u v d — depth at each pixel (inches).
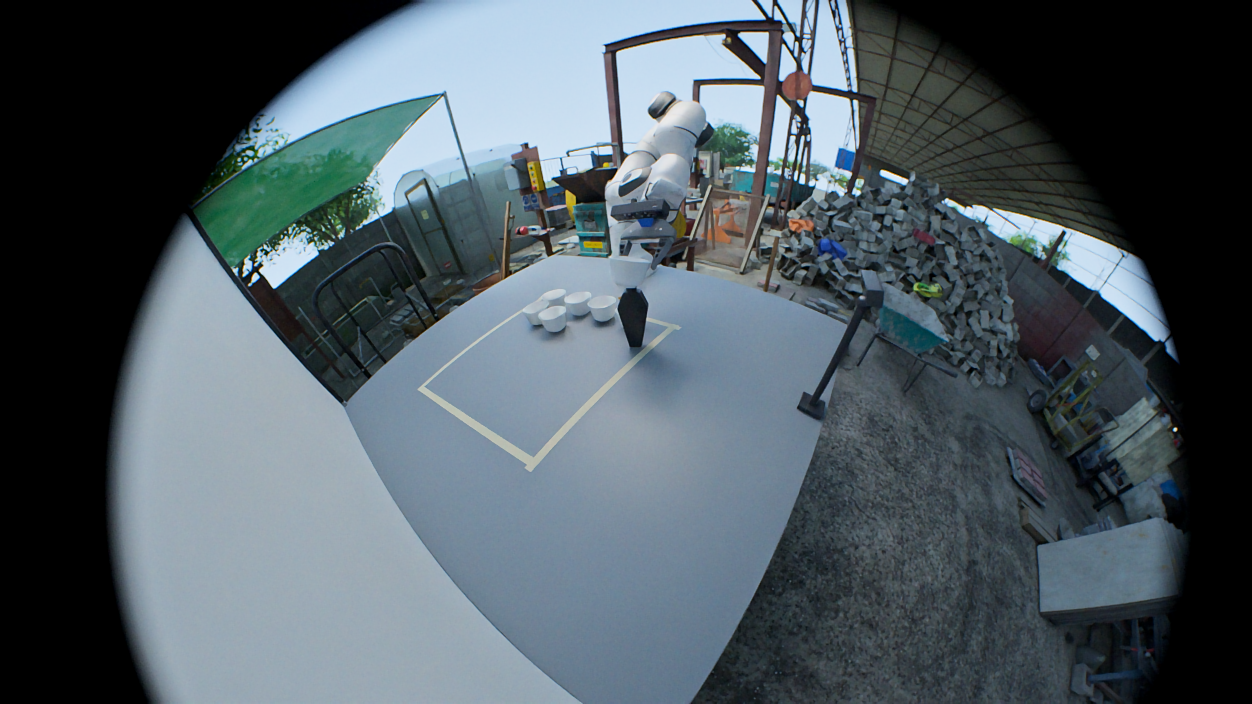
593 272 38.90
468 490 19.68
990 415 67.60
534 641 14.65
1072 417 75.03
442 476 20.46
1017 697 24.25
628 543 17.42
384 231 113.62
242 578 2.44
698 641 14.51
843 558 47.65
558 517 18.40
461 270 143.28
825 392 23.43
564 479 19.76
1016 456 53.40
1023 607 34.47
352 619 5.53
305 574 4.83
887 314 57.49
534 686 11.39
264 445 5.89
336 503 9.80
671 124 13.65
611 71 56.45
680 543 17.30
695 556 16.87
